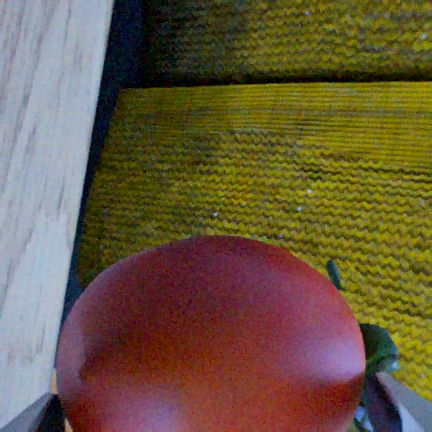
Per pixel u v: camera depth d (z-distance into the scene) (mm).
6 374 457
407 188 499
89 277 646
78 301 216
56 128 463
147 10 660
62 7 460
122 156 648
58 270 468
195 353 197
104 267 635
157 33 655
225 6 611
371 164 518
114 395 198
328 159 537
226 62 614
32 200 458
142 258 214
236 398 199
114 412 198
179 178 608
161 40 653
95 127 757
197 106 614
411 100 507
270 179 560
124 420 198
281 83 582
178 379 196
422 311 472
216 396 198
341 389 215
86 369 196
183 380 196
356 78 545
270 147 566
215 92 606
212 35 620
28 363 463
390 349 241
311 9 565
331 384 212
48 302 466
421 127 501
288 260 222
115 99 743
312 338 210
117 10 772
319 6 561
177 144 618
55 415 216
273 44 586
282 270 215
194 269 208
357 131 528
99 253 639
